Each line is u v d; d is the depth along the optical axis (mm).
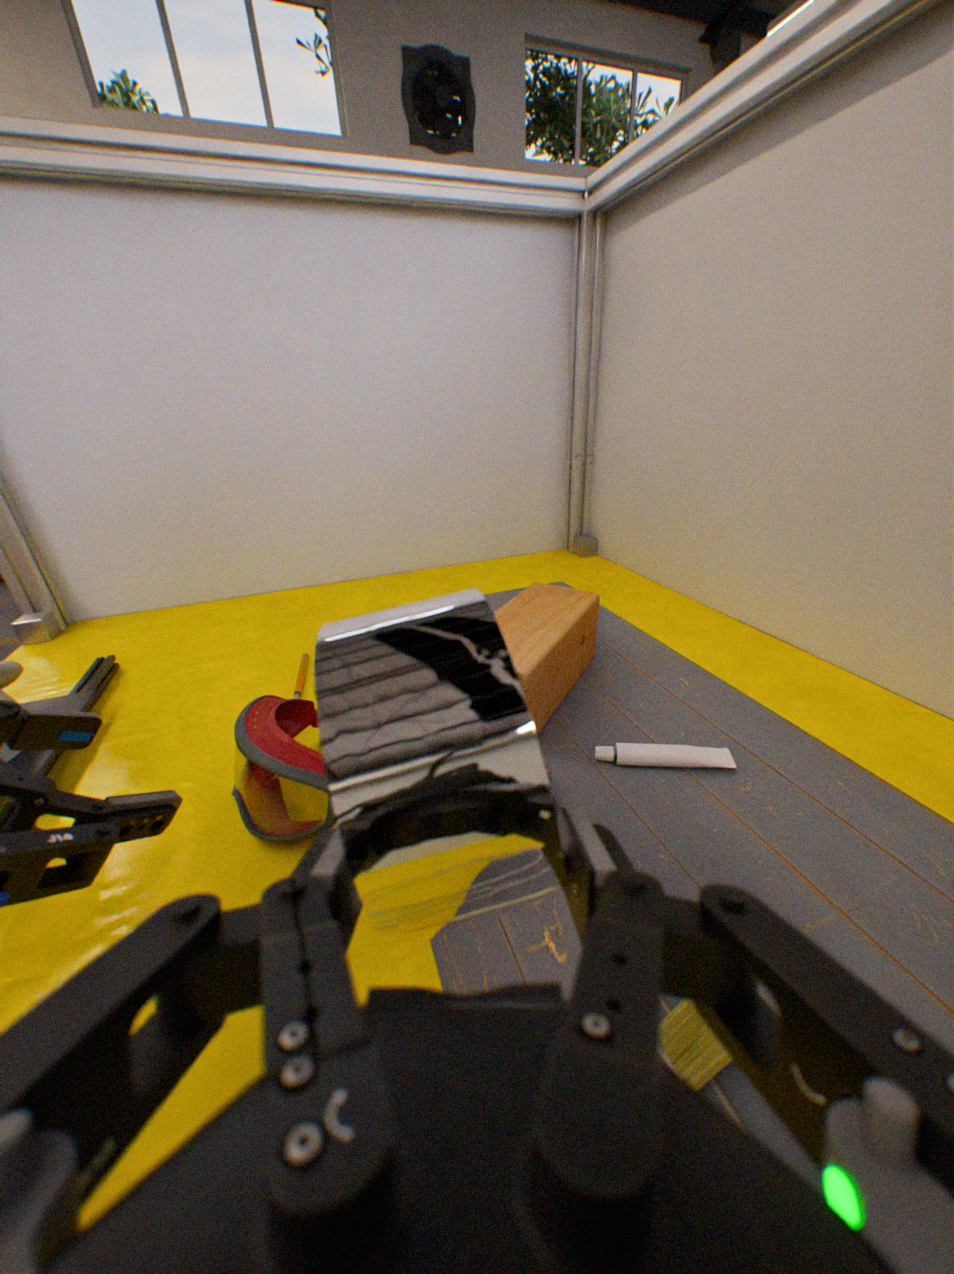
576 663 529
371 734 115
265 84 3712
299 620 750
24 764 419
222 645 680
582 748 446
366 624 141
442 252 750
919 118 401
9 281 606
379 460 845
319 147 3908
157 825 247
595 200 733
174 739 486
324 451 809
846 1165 58
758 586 640
